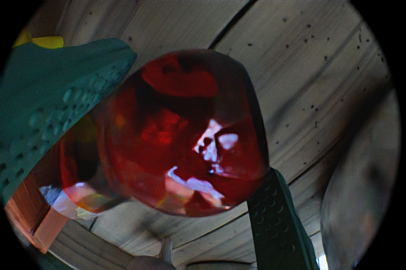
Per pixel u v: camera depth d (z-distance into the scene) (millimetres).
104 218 188
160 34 83
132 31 83
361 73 71
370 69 67
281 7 66
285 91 88
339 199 74
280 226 52
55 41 79
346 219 63
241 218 146
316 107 89
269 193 66
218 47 83
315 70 79
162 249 163
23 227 81
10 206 63
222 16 75
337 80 78
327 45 70
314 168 110
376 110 63
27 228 85
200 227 161
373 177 52
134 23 81
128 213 169
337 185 80
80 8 76
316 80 81
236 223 151
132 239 204
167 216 158
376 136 57
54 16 77
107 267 199
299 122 95
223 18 75
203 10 74
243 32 77
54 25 81
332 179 90
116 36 85
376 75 67
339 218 69
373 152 56
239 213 142
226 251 184
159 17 78
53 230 87
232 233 161
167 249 164
